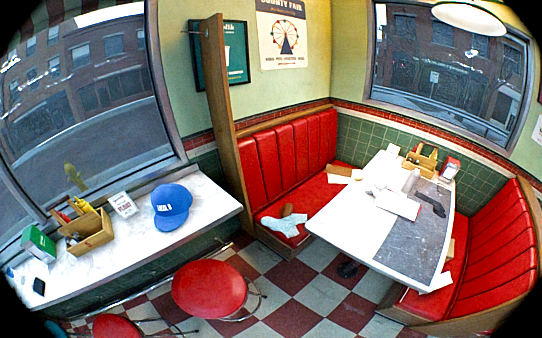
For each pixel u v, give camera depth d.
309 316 0.811
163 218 0.588
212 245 1.296
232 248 1.366
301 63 1.043
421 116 0.980
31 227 0.230
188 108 0.722
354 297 0.901
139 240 0.502
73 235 0.361
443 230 0.603
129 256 0.433
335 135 1.570
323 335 0.651
